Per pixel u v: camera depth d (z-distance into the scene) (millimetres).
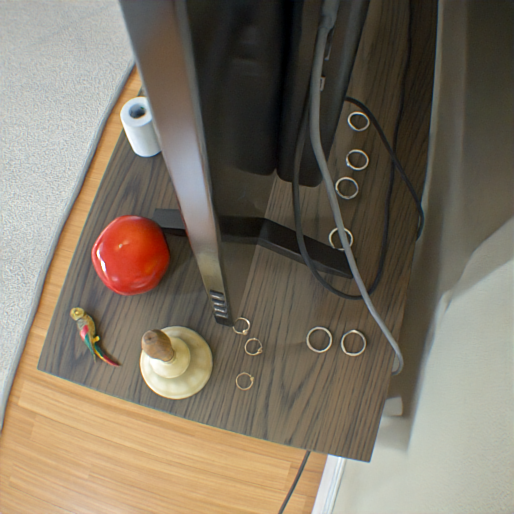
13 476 1021
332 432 561
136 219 581
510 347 382
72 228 1202
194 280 614
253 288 612
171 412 568
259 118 324
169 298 608
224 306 442
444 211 699
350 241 629
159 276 577
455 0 840
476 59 653
